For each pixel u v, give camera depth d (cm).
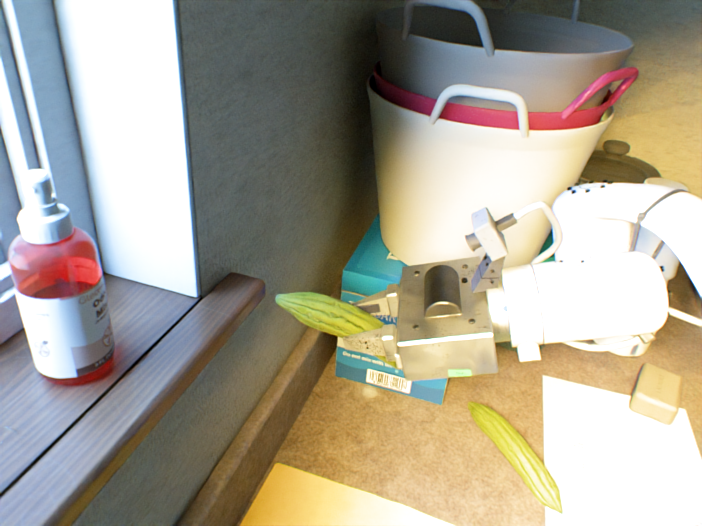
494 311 52.2
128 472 46.7
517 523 71.1
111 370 42.8
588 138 68.5
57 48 42.9
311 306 53.4
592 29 79.5
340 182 84.3
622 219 51.9
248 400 68.8
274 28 53.1
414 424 83.4
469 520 71.0
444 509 72.0
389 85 70.4
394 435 81.4
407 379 52.0
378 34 72.4
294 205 68.4
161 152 44.7
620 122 128.6
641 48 120.8
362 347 54.9
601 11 120.0
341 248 93.4
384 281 79.3
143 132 44.4
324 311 54.1
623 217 51.4
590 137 68.7
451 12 86.6
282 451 77.7
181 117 42.6
